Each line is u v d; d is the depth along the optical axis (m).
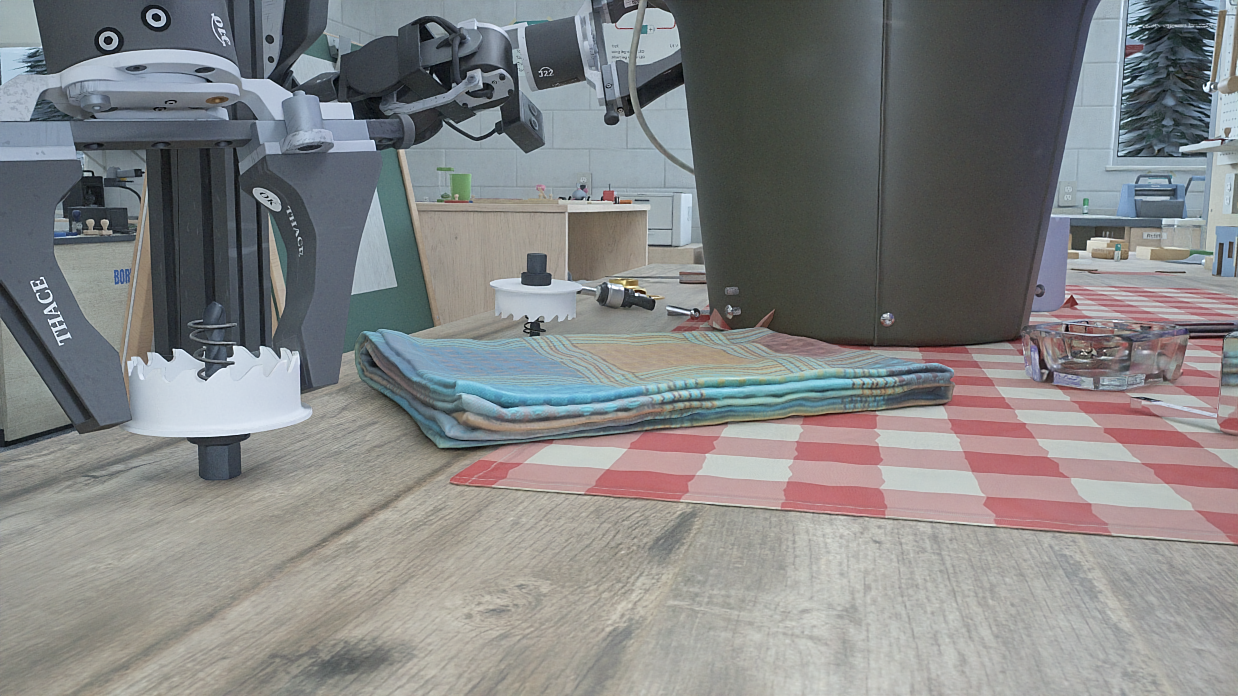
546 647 0.210
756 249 0.674
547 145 5.574
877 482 0.335
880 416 0.439
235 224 0.750
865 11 0.603
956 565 0.261
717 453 0.371
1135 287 1.162
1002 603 0.236
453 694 0.190
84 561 0.257
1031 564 0.262
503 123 0.981
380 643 0.211
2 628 0.217
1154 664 0.205
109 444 0.379
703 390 0.408
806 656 0.207
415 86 0.915
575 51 0.904
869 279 0.641
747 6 0.639
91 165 6.148
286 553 0.264
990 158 0.627
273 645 0.210
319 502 0.309
